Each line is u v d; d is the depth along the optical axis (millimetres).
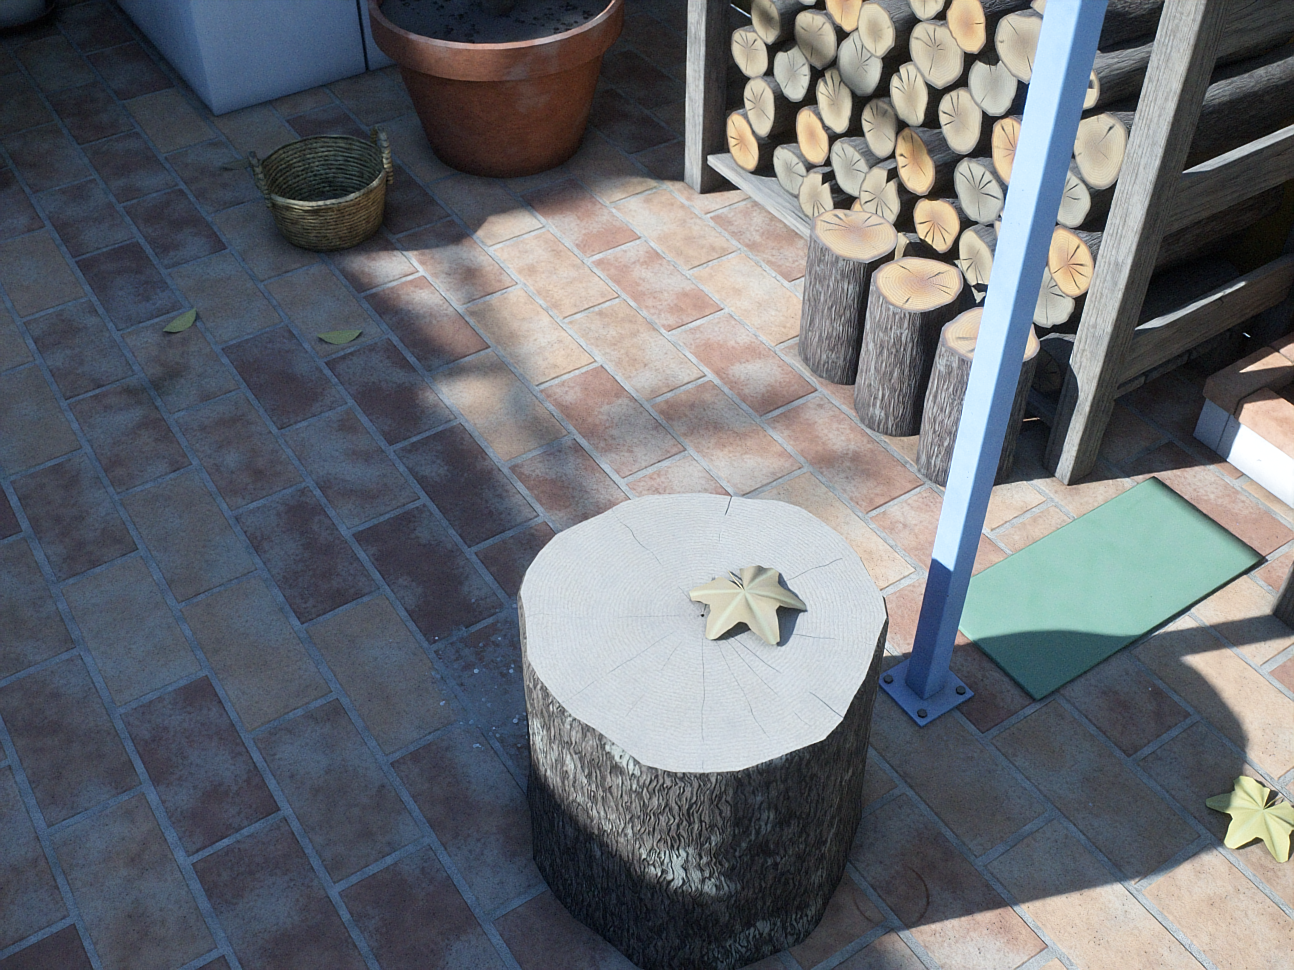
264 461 2299
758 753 1410
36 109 3131
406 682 1973
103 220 2809
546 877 1740
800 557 1605
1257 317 2441
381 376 2458
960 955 1681
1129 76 1945
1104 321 2051
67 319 2573
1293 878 1756
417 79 2772
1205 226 2193
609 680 1475
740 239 2770
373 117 3107
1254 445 2250
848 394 2432
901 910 1723
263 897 1729
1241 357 2518
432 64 2670
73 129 3067
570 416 2384
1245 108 2048
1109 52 1946
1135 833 1803
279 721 1925
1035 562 2141
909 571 2133
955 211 2330
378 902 1726
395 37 2683
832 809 1555
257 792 1840
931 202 2369
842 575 1585
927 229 2399
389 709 1939
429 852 1778
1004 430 1620
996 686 1975
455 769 1869
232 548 2157
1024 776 1868
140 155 2989
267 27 3050
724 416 2388
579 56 2709
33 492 2244
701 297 2631
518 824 1809
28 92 3188
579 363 2487
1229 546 2165
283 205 2634
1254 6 1793
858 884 1751
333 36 3152
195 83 3149
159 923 1703
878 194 2444
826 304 2355
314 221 2655
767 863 1539
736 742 1420
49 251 2729
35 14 3426
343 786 1848
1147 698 1961
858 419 2387
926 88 2270
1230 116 2036
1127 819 1819
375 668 1991
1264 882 1754
